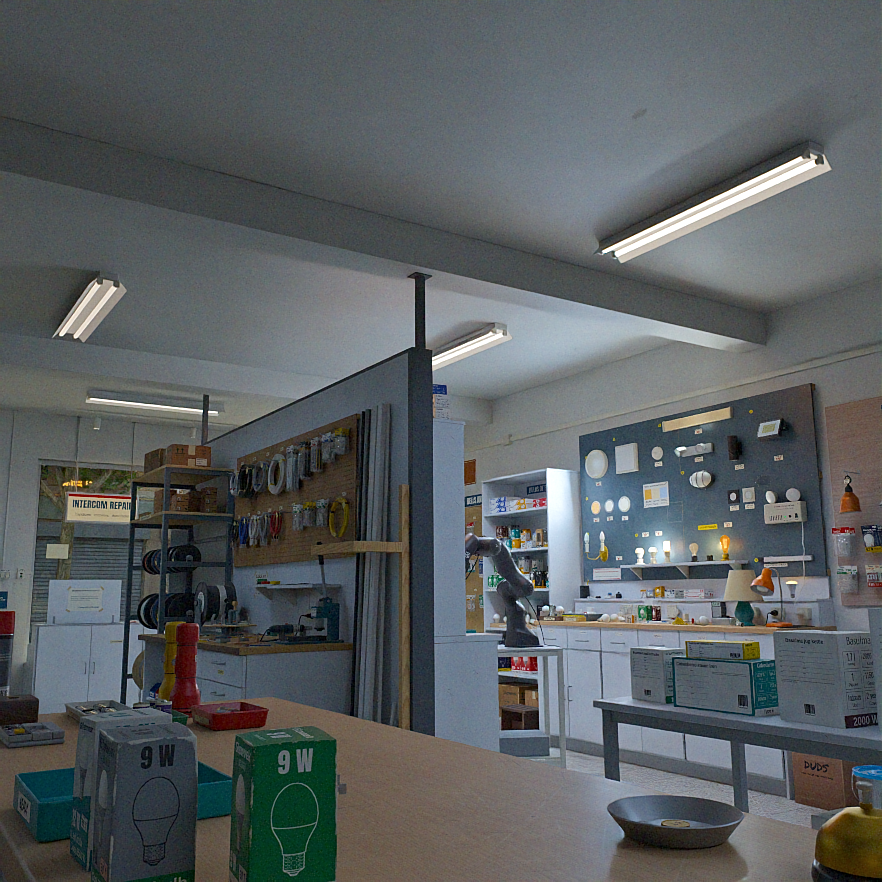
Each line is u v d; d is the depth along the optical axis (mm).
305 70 3019
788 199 4043
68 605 8043
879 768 4035
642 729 5549
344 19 2753
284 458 5375
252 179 3807
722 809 831
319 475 4972
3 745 1331
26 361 6017
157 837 656
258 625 5613
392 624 4184
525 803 937
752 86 3136
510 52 2928
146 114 3287
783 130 3437
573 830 829
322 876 634
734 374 5866
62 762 1190
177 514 5937
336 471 4790
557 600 6736
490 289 4571
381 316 5698
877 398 4985
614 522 6629
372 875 701
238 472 5969
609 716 2788
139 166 3549
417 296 4334
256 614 5659
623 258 4552
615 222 4279
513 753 4760
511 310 5598
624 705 2709
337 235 4014
